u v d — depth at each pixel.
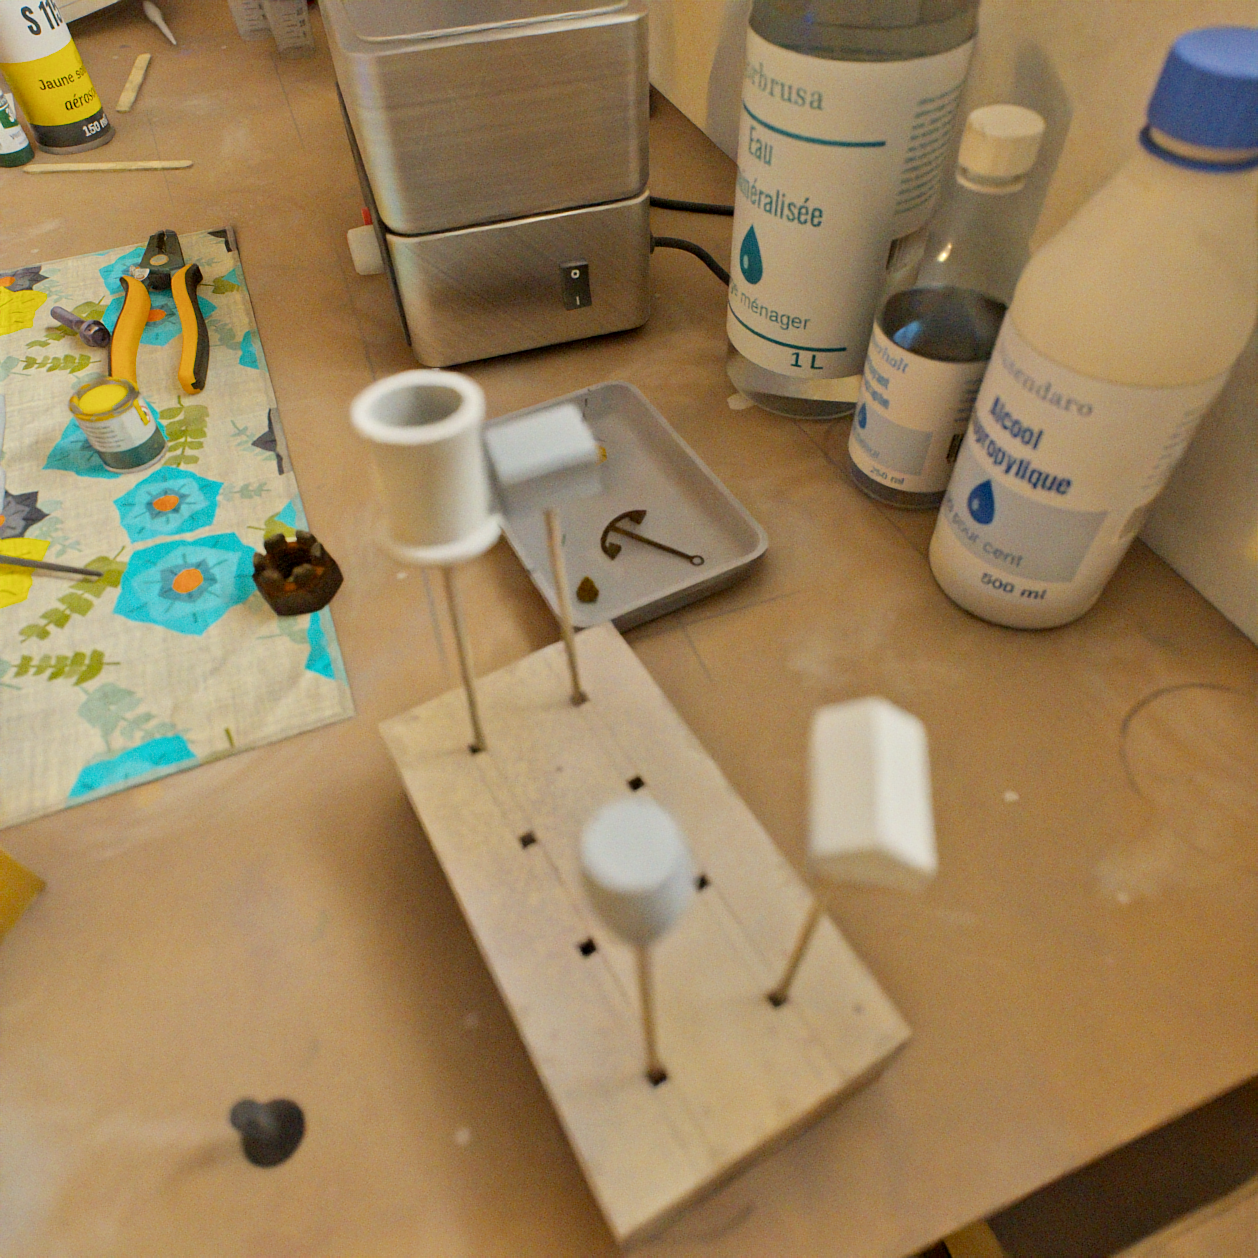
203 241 0.561
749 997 0.231
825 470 0.419
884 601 0.368
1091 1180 0.596
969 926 0.283
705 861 0.254
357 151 0.453
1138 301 0.254
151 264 0.526
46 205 0.597
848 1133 0.248
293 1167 0.246
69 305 0.519
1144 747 0.323
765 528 0.396
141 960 0.282
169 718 0.338
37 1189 0.244
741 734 0.329
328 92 0.706
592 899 0.133
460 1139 0.249
